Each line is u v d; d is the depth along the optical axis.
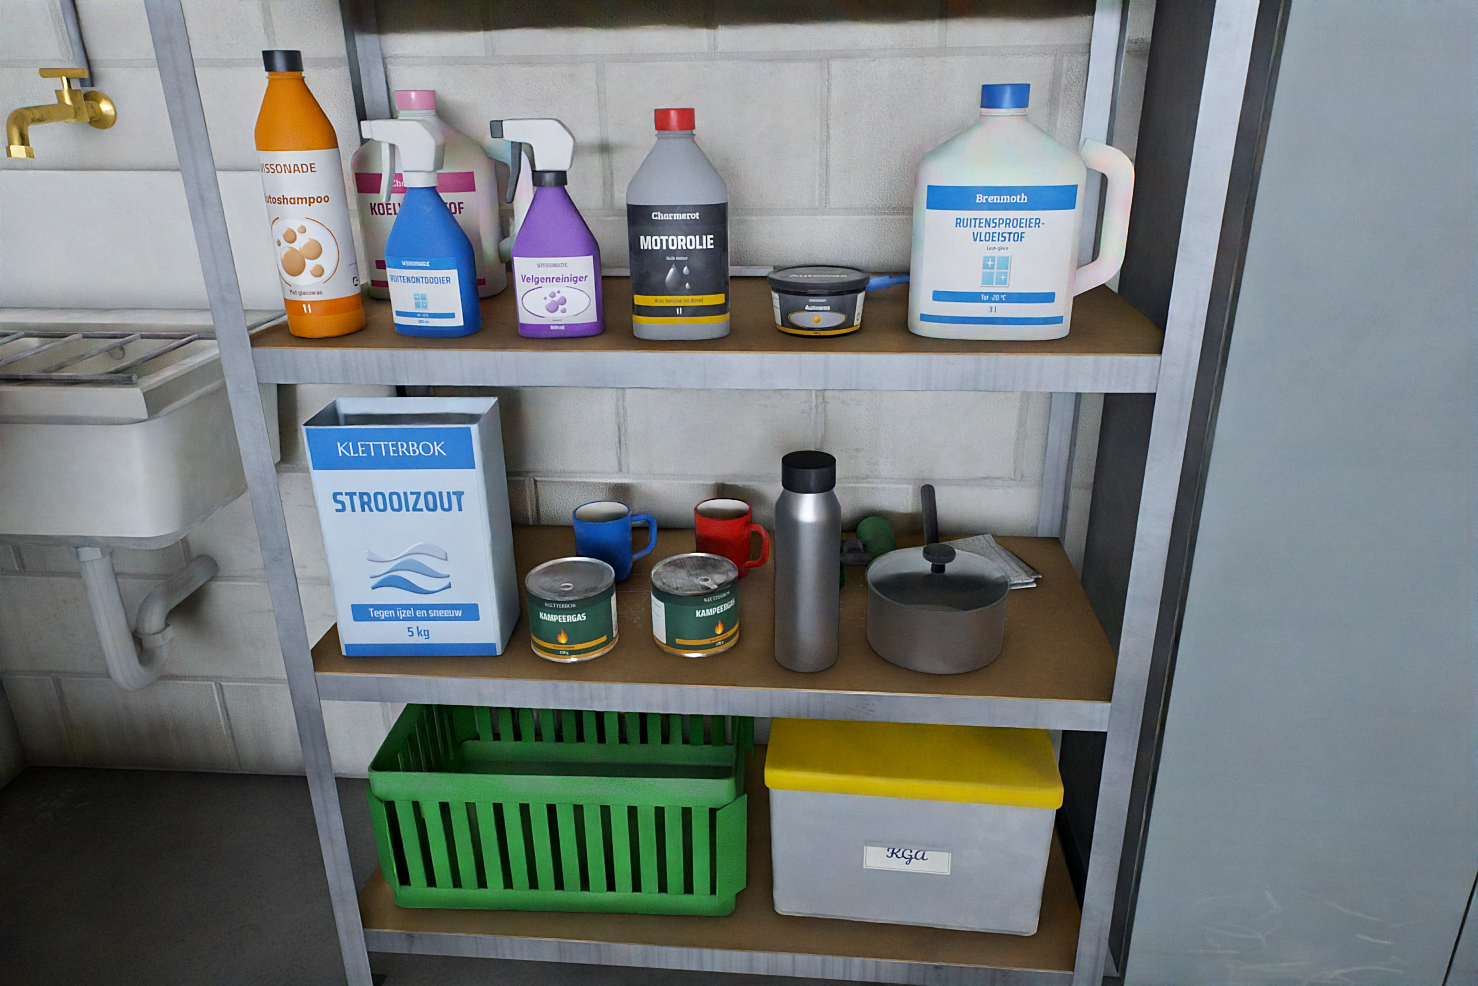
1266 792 1.228
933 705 1.183
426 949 1.399
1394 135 0.953
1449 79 0.933
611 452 1.596
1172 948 1.328
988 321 1.061
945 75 1.353
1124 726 1.166
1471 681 1.150
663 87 1.390
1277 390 1.049
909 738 1.360
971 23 1.327
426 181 1.076
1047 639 1.287
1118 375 1.021
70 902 1.617
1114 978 1.447
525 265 1.080
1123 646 1.129
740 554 1.433
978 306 1.057
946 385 1.041
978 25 1.327
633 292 1.085
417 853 1.384
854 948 1.348
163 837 1.748
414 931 1.390
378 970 1.480
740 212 1.442
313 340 1.117
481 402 1.261
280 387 1.606
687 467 1.594
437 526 1.204
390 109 1.434
